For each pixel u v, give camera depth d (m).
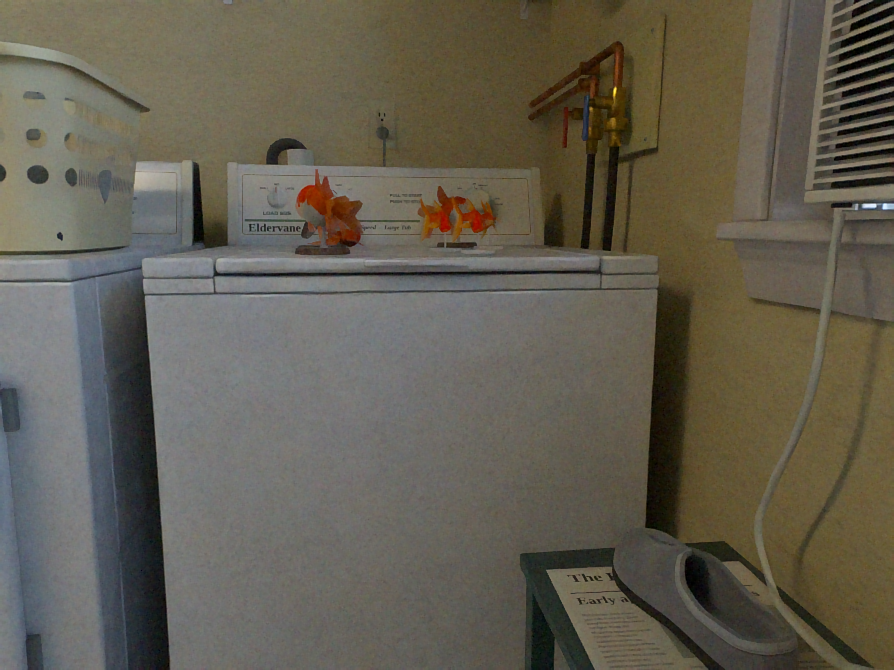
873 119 0.527
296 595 0.915
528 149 1.660
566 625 0.673
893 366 0.615
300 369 0.863
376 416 0.888
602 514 0.961
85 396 0.799
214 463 0.868
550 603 0.711
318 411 0.876
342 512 0.904
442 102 1.611
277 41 1.537
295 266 0.834
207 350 0.842
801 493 0.744
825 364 0.701
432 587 0.943
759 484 0.819
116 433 0.897
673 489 1.039
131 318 0.965
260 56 1.537
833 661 0.586
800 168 0.777
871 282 0.608
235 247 1.221
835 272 0.585
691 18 0.959
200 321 0.835
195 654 0.909
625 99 1.150
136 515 0.972
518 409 0.915
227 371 0.850
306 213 0.930
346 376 0.873
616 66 1.101
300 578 0.912
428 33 1.580
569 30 1.482
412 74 1.590
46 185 0.851
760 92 0.781
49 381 0.784
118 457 0.903
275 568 0.905
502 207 1.455
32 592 0.823
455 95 1.613
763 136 0.776
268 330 0.848
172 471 0.862
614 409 0.935
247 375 0.854
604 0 1.279
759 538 0.702
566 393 0.921
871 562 0.649
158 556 1.074
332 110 1.579
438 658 0.963
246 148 1.566
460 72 1.605
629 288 0.909
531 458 0.930
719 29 0.888
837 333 0.683
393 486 0.908
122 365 0.921
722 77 0.882
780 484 0.779
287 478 0.885
